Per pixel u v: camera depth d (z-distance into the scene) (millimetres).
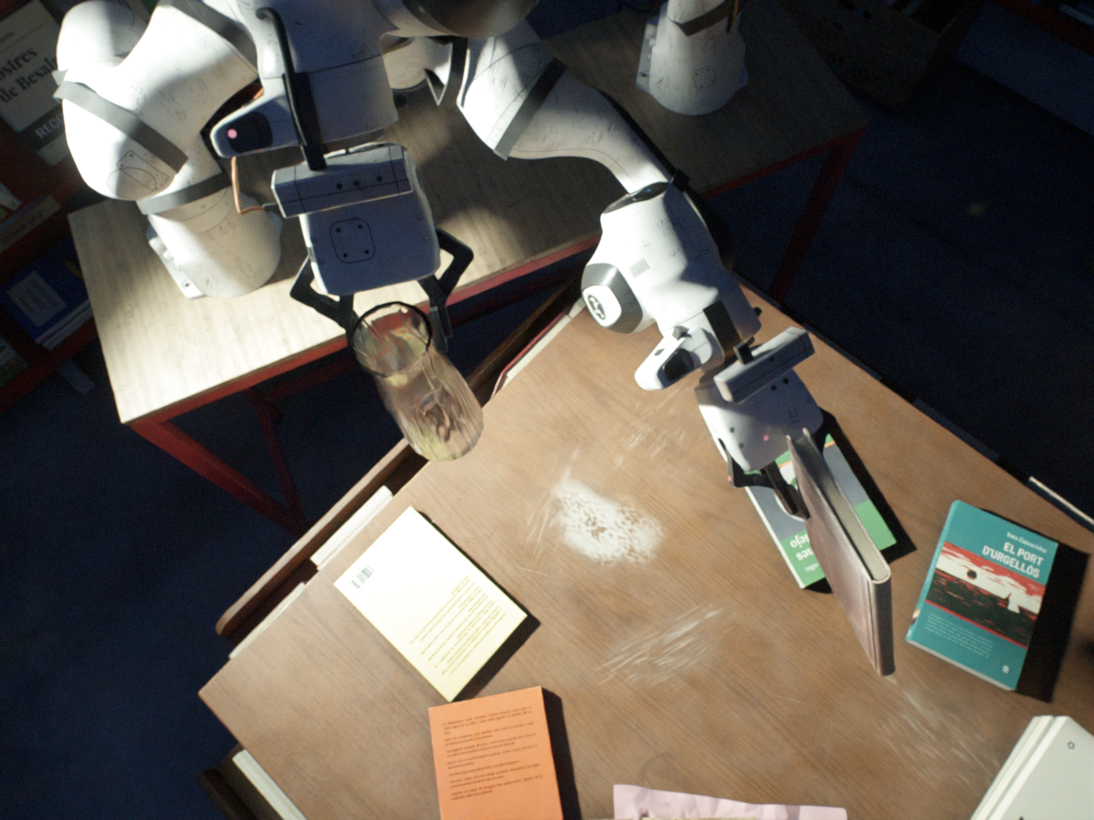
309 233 605
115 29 894
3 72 1528
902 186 2307
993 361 2092
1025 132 2367
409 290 1195
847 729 960
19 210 1647
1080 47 1927
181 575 1937
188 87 860
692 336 744
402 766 958
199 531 1978
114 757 1787
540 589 1032
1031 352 2098
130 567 1948
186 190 1006
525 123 800
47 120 1622
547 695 983
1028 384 2065
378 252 618
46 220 2032
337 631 1019
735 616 1013
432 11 503
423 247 624
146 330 1181
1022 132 2367
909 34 2137
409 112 1323
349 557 1055
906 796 931
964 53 2450
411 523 1056
